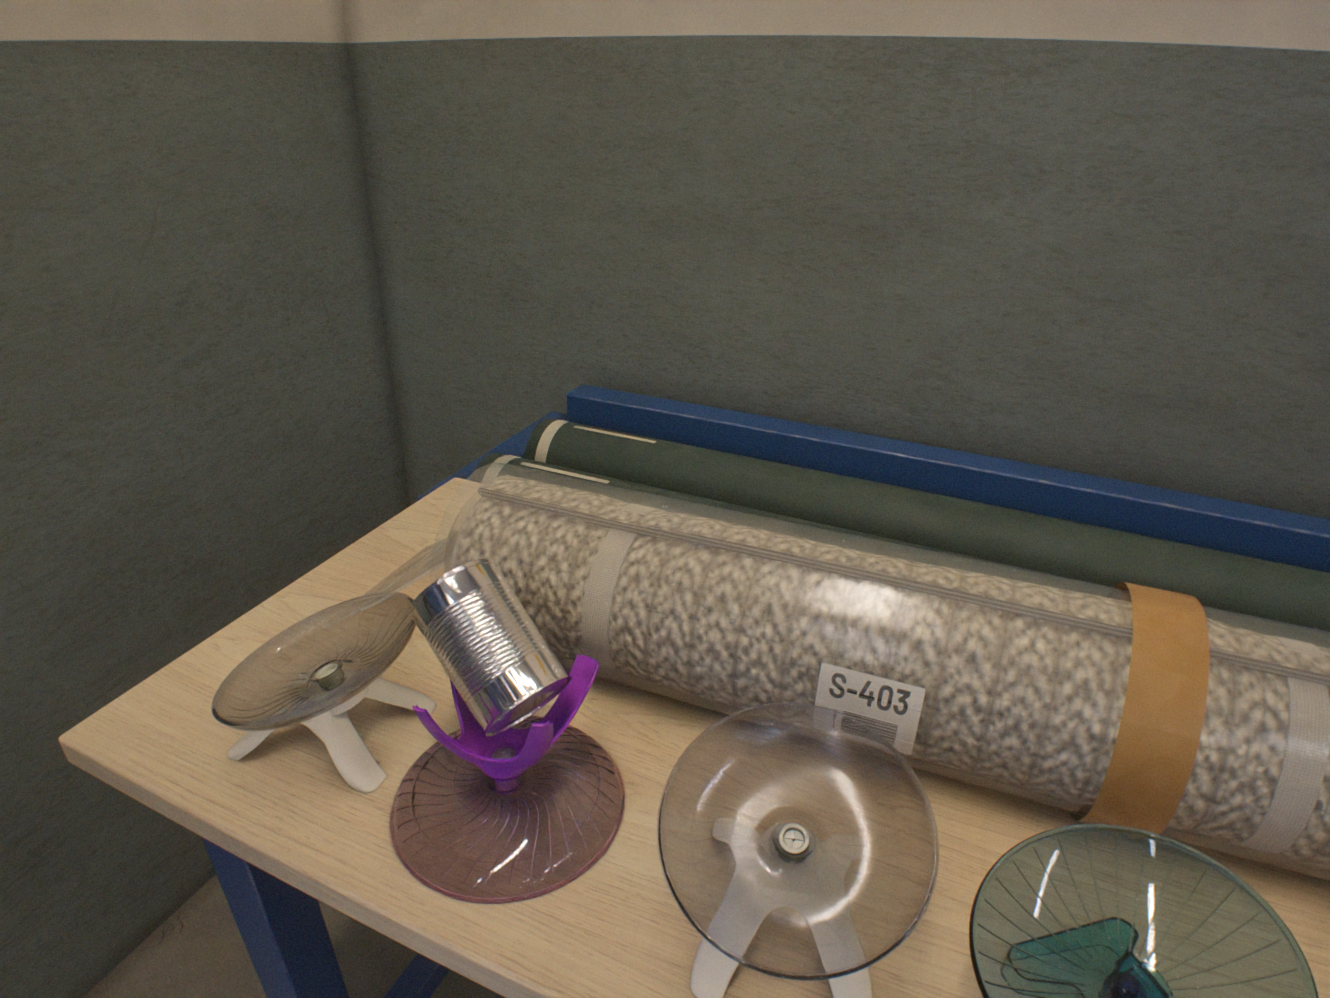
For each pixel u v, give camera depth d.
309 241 1.379
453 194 1.395
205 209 1.190
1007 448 1.179
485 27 1.242
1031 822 0.613
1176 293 1.004
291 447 1.439
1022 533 1.022
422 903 0.549
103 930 1.267
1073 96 0.964
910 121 1.052
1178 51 0.900
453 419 1.614
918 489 1.170
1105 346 1.066
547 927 0.535
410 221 1.457
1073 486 1.076
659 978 0.505
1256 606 0.916
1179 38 0.894
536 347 1.456
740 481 1.157
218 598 1.359
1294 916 0.535
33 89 0.943
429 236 1.453
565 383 1.463
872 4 1.013
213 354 1.256
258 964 0.843
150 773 0.646
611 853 0.588
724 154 1.173
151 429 1.186
